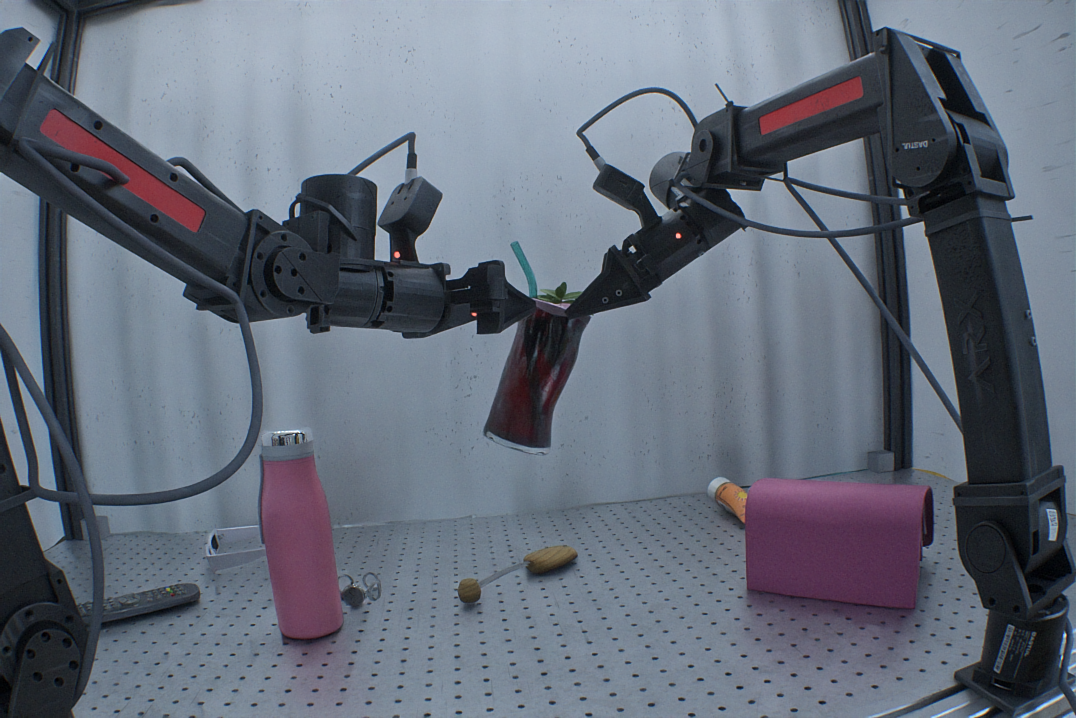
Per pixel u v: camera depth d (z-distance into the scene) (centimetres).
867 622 57.2
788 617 61.3
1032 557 32.5
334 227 48.2
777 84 112.9
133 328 101.4
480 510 110.8
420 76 105.7
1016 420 34.2
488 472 110.4
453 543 95.1
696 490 114.4
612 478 112.6
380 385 107.7
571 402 111.1
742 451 115.4
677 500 110.2
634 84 110.3
